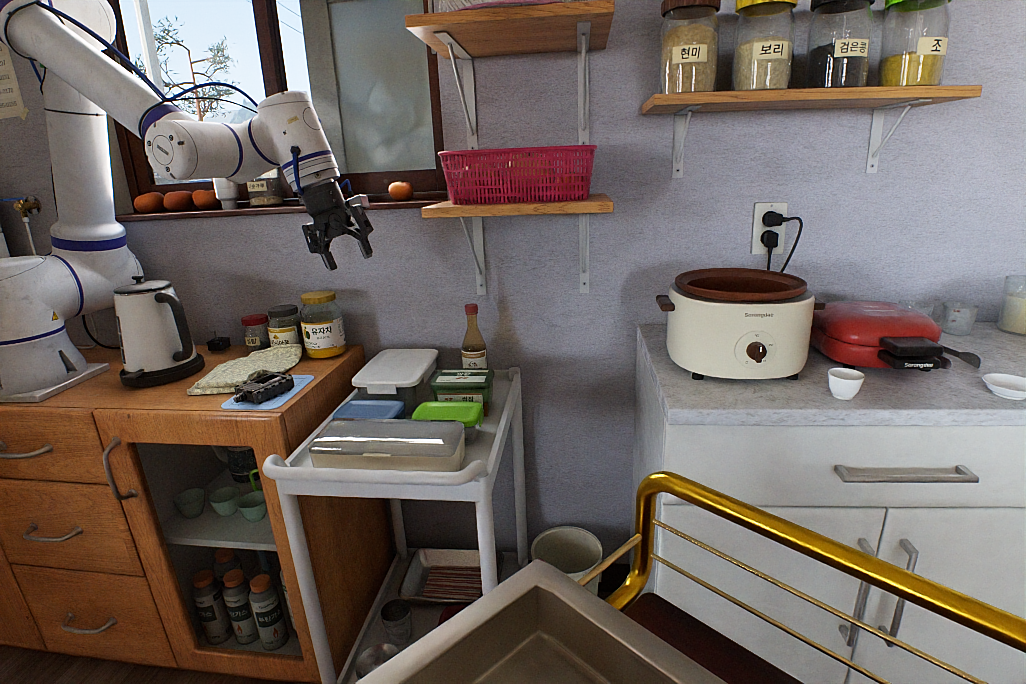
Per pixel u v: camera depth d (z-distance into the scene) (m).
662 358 1.083
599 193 1.236
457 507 1.559
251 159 0.993
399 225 1.318
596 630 0.487
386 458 0.922
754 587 0.962
